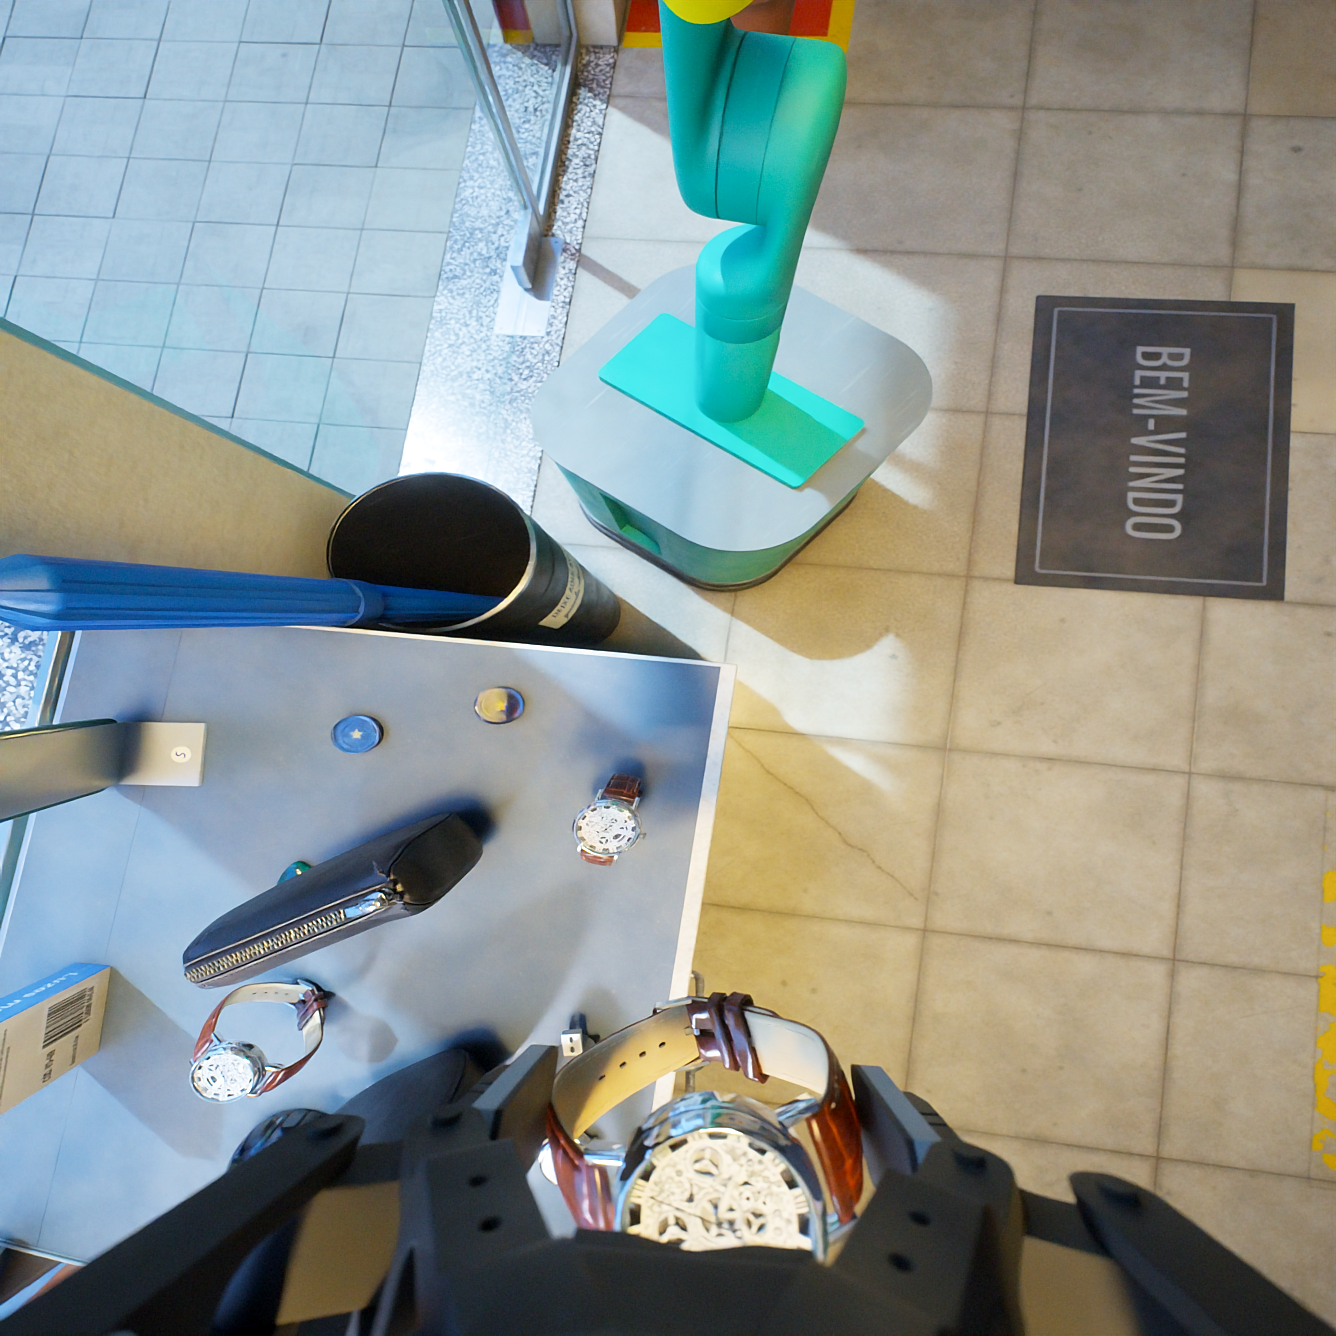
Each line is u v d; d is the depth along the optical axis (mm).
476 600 470
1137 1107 778
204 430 321
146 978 309
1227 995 785
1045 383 873
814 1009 812
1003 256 901
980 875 817
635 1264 52
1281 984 782
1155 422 858
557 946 299
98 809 320
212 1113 301
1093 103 916
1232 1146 767
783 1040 117
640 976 295
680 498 586
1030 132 917
